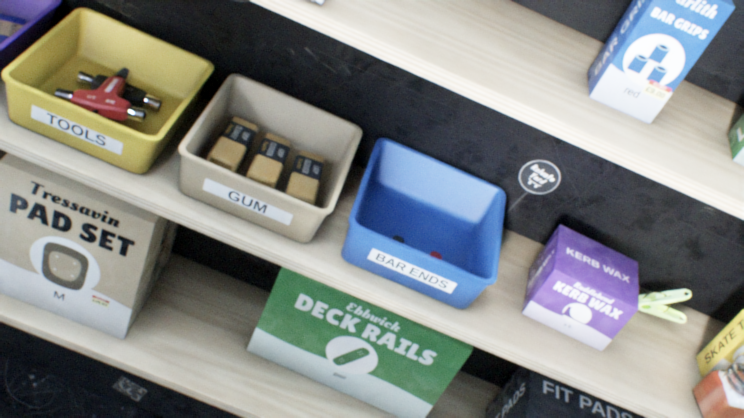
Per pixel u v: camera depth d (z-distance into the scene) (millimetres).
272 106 1138
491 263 1038
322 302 1186
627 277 1080
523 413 1206
